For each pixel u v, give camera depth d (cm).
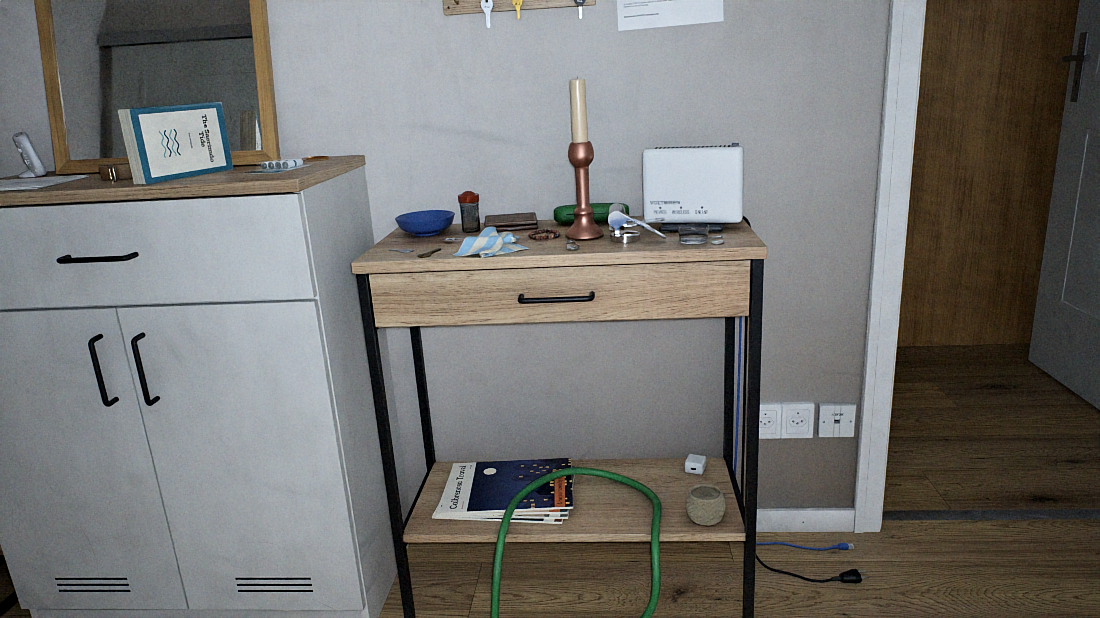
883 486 179.4
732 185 141.8
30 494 153.3
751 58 153.7
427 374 180.7
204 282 136.2
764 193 161.8
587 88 157.9
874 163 158.2
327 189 143.2
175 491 150.4
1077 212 242.5
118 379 143.6
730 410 173.3
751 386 139.3
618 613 161.4
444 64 158.6
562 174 163.8
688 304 135.6
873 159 158.0
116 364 142.7
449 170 165.4
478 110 161.0
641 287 135.3
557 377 178.4
